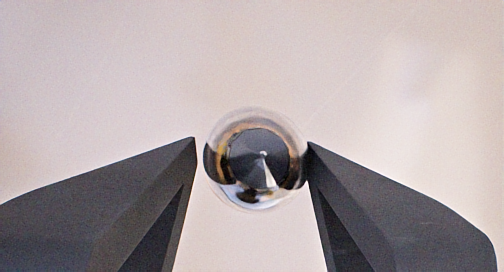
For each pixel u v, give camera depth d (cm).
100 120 31.4
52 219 7.6
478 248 8.0
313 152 13.2
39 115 30.7
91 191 8.8
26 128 30.8
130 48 30.0
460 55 34.1
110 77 30.4
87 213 7.9
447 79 34.7
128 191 9.1
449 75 34.6
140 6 29.2
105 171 9.9
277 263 38.5
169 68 30.8
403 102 34.7
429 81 34.5
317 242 38.4
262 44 31.2
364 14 31.7
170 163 11.0
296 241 38.0
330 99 33.6
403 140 36.0
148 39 29.9
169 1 29.3
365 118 34.7
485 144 37.6
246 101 32.5
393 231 8.2
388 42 32.8
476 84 35.3
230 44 30.9
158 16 29.5
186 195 13.0
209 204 35.2
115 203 8.5
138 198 8.8
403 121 35.4
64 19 28.8
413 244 7.8
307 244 38.3
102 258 7.4
